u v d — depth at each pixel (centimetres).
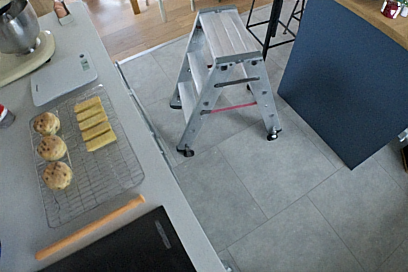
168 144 160.5
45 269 42.5
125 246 44.8
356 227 125.1
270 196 138.3
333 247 120.7
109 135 55.8
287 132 160.7
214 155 154.3
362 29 93.8
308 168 146.1
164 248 44.4
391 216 126.2
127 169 52.4
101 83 69.5
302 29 125.7
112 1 269.5
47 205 50.3
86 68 71.0
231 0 253.9
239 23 106.9
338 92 124.6
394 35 79.6
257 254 122.0
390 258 113.9
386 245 118.0
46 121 55.6
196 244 45.1
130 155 56.1
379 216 127.0
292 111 169.8
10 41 64.6
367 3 88.4
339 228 125.8
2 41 63.0
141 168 52.5
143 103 180.9
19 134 61.3
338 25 103.9
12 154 57.9
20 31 64.8
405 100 90.5
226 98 179.3
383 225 124.0
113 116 62.6
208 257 43.7
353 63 106.9
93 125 58.5
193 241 45.4
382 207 129.6
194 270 42.1
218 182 144.5
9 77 70.8
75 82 68.0
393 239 119.1
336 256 118.1
